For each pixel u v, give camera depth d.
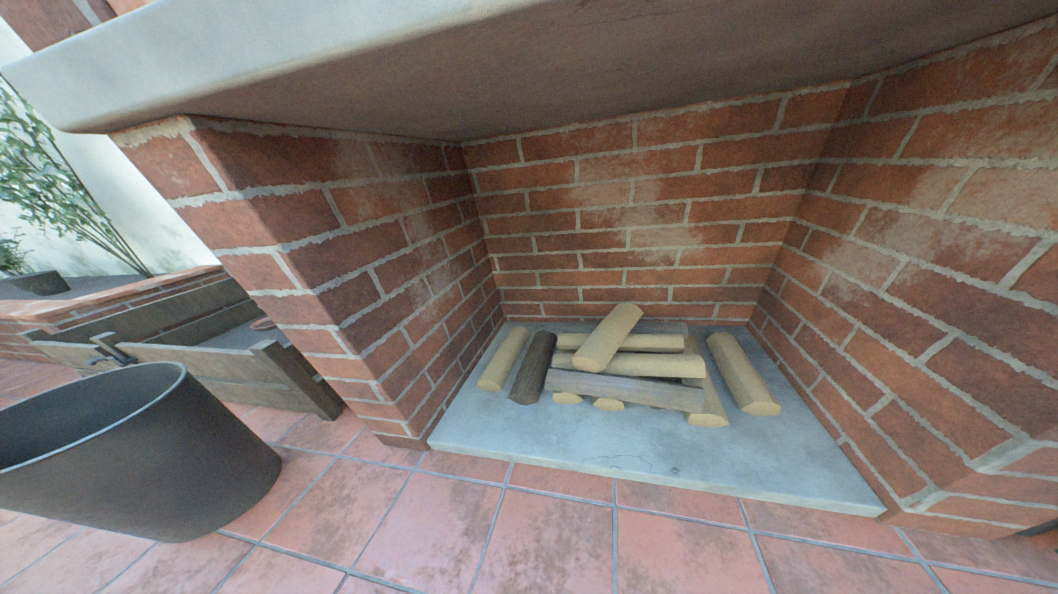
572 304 1.036
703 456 0.562
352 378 0.533
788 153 0.645
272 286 0.411
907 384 0.432
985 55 0.354
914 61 0.439
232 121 0.310
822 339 0.605
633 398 0.611
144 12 0.207
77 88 0.256
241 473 0.583
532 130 0.722
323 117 0.357
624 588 0.432
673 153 0.690
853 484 0.488
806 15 0.228
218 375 0.801
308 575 0.491
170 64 0.226
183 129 0.285
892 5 0.230
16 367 1.368
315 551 0.523
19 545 0.594
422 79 0.266
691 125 0.650
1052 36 0.300
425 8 0.174
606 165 0.736
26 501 0.395
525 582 0.451
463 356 0.831
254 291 0.428
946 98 0.395
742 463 0.541
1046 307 0.298
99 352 0.831
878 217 0.488
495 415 0.715
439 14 0.174
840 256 0.566
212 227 0.362
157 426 0.460
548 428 0.662
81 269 1.821
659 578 0.438
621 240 0.851
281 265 0.379
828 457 0.533
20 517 0.651
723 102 0.615
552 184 0.793
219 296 1.371
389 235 0.536
